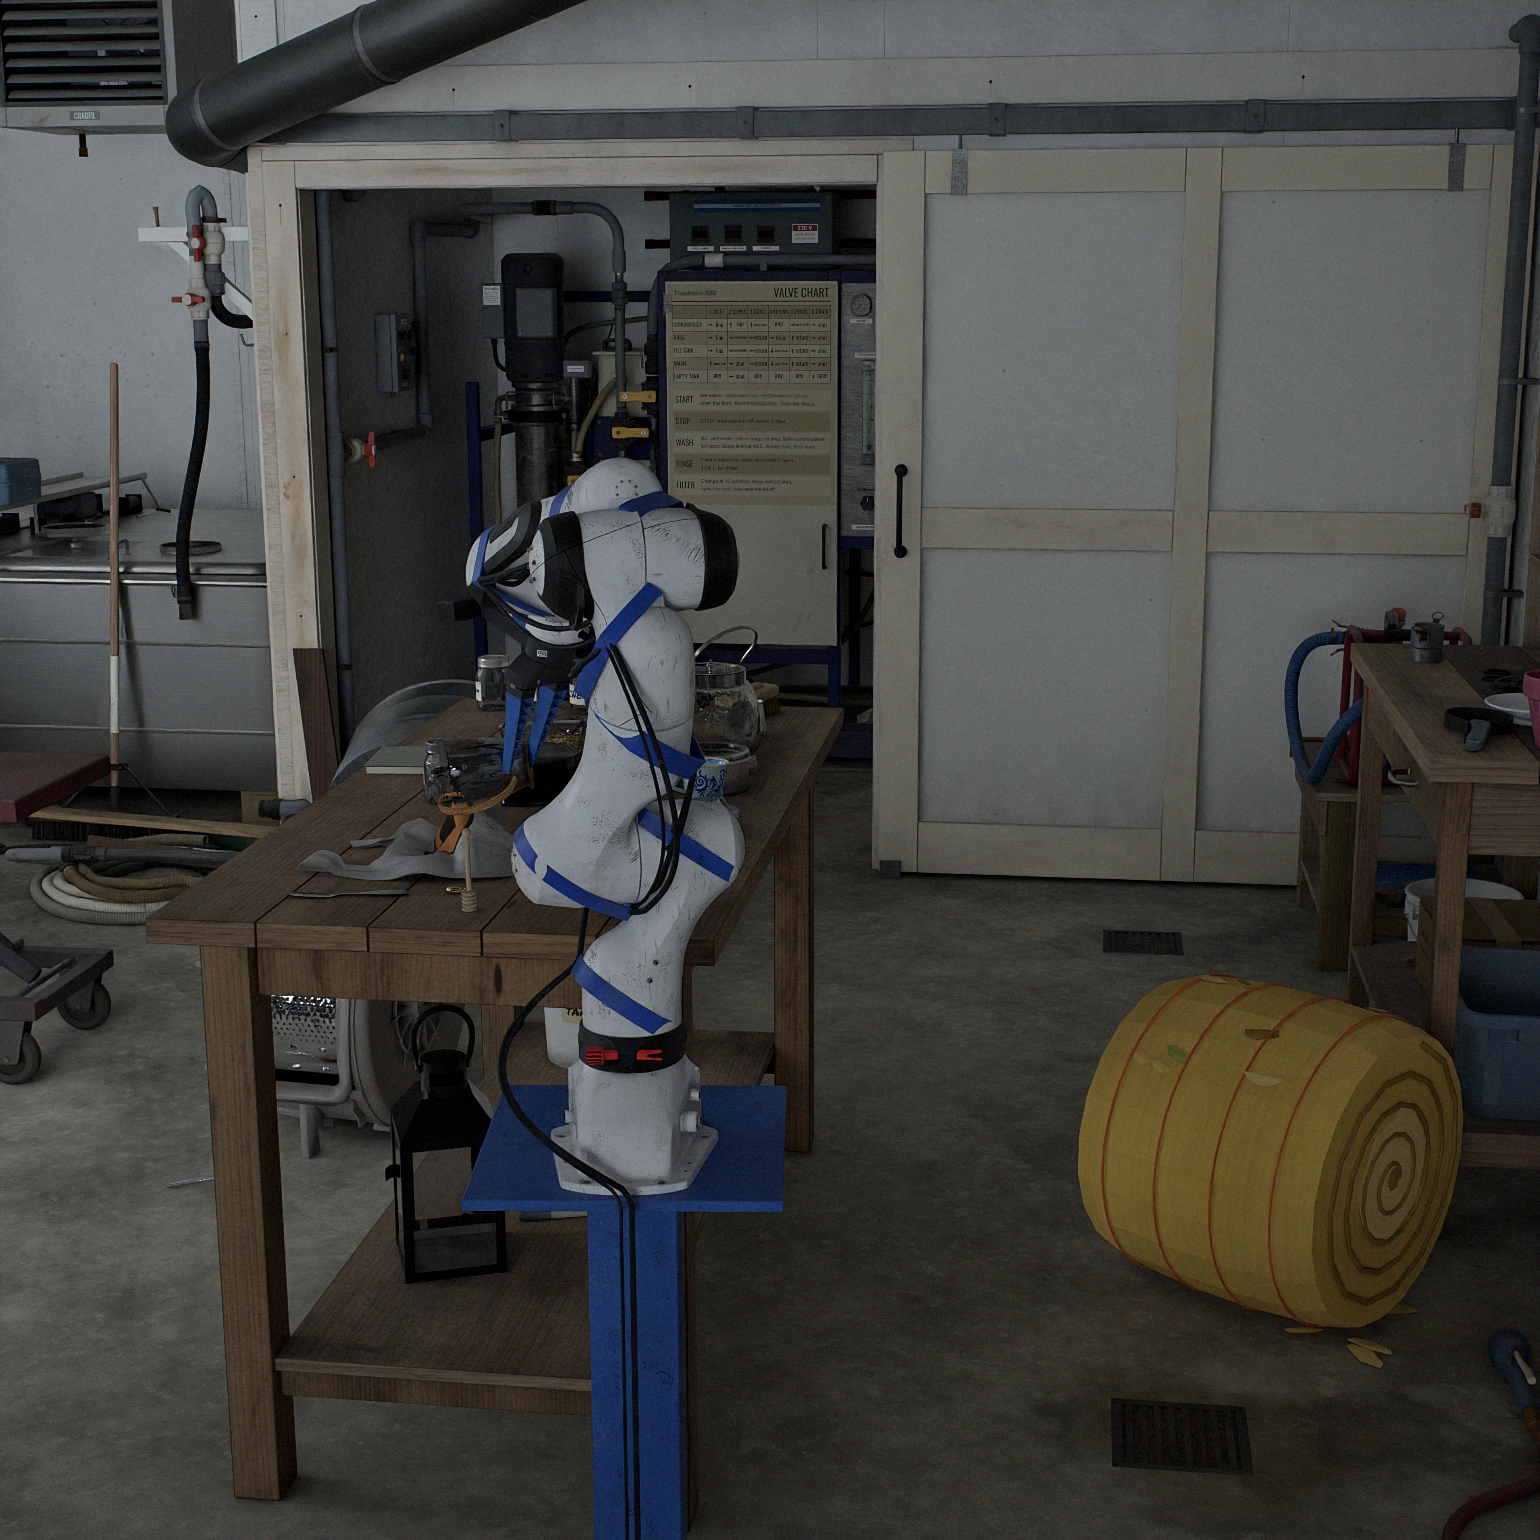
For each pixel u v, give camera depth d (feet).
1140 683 19.803
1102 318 19.159
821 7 19.120
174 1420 10.850
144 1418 10.870
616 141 19.613
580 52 19.489
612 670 7.364
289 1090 13.909
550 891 7.725
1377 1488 10.207
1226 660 19.651
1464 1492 10.171
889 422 19.540
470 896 9.467
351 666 21.449
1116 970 17.704
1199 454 19.224
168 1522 9.969
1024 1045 16.012
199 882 9.947
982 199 19.083
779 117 19.090
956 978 17.521
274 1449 10.076
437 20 17.572
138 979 17.574
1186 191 18.764
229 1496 10.178
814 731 13.116
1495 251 18.521
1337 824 17.399
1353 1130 11.145
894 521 19.725
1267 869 19.936
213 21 23.759
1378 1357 11.428
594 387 25.478
